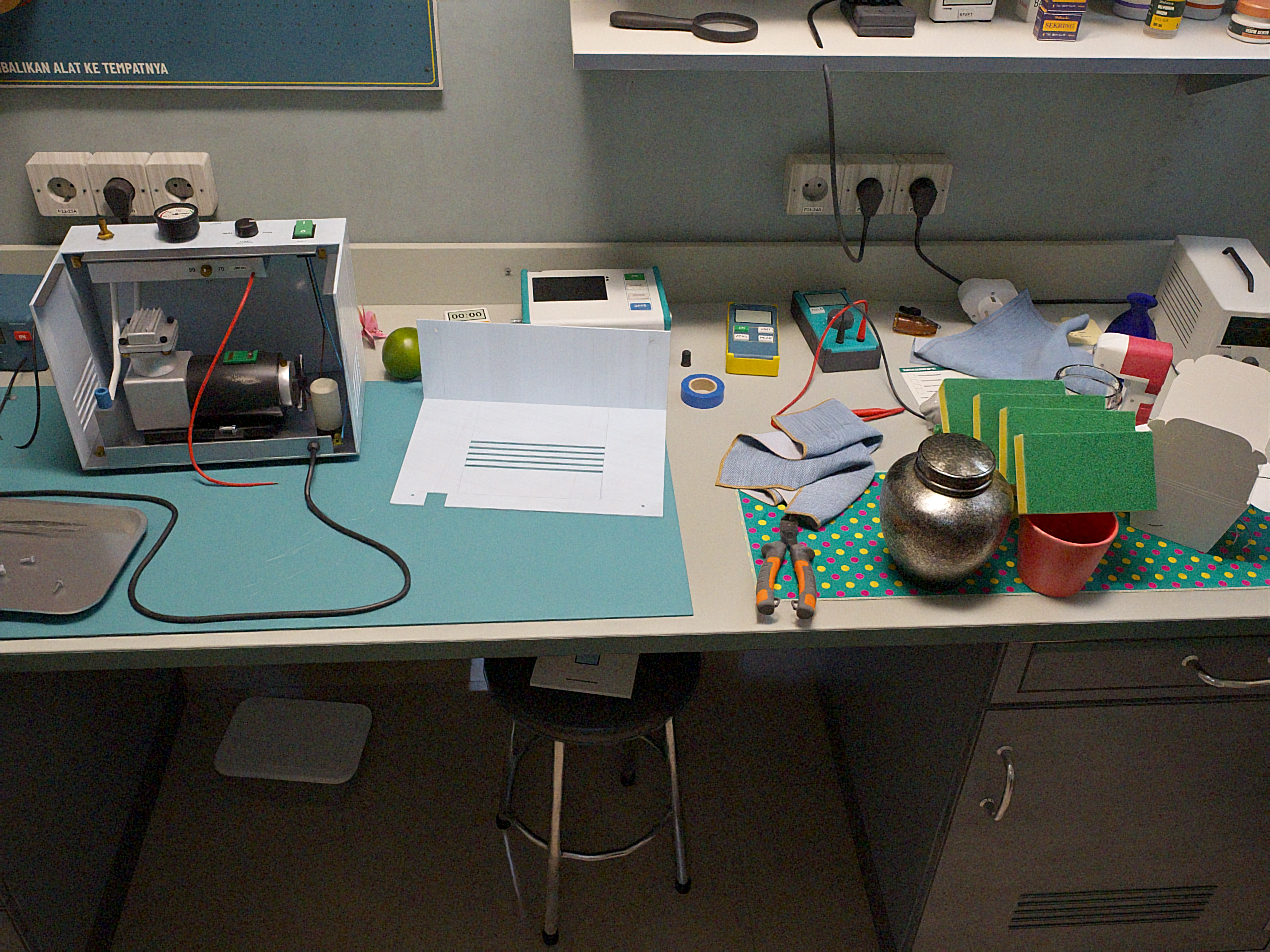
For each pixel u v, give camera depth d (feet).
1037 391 4.741
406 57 5.361
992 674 4.739
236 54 5.299
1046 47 4.900
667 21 4.888
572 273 5.848
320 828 7.021
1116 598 4.515
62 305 4.682
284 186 5.752
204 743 7.491
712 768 7.461
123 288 5.064
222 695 7.808
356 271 5.960
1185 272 5.749
